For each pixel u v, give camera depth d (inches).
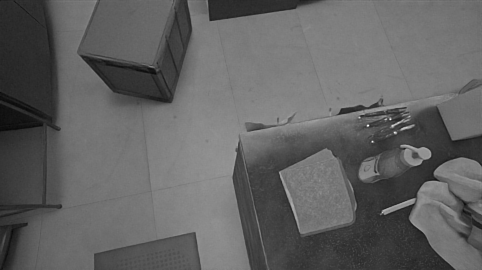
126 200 58.58
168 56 57.65
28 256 54.97
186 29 67.74
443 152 27.07
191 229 57.34
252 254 39.37
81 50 50.15
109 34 51.42
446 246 24.39
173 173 60.71
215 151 62.60
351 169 26.20
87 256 55.04
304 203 24.21
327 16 75.28
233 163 61.92
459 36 74.14
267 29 73.22
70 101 64.86
